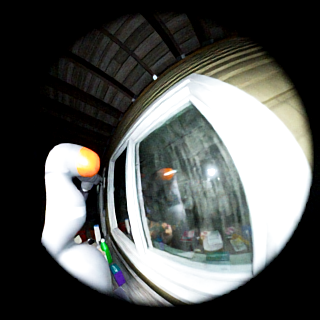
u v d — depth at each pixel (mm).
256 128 84
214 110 199
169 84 383
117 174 912
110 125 1109
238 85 102
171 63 467
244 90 100
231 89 116
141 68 479
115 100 763
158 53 342
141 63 350
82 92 397
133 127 521
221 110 156
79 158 150
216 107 173
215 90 155
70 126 638
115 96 709
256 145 84
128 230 522
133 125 521
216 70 165
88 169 179
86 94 450
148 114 437
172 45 227
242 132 112
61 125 481
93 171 204
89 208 2412
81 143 1020
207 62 208
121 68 408
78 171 148
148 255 201
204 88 201
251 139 94
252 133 92
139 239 255
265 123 60
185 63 366
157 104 391
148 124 486
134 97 718
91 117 786
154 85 619
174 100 348
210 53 194
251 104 80
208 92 187
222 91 136
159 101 374
